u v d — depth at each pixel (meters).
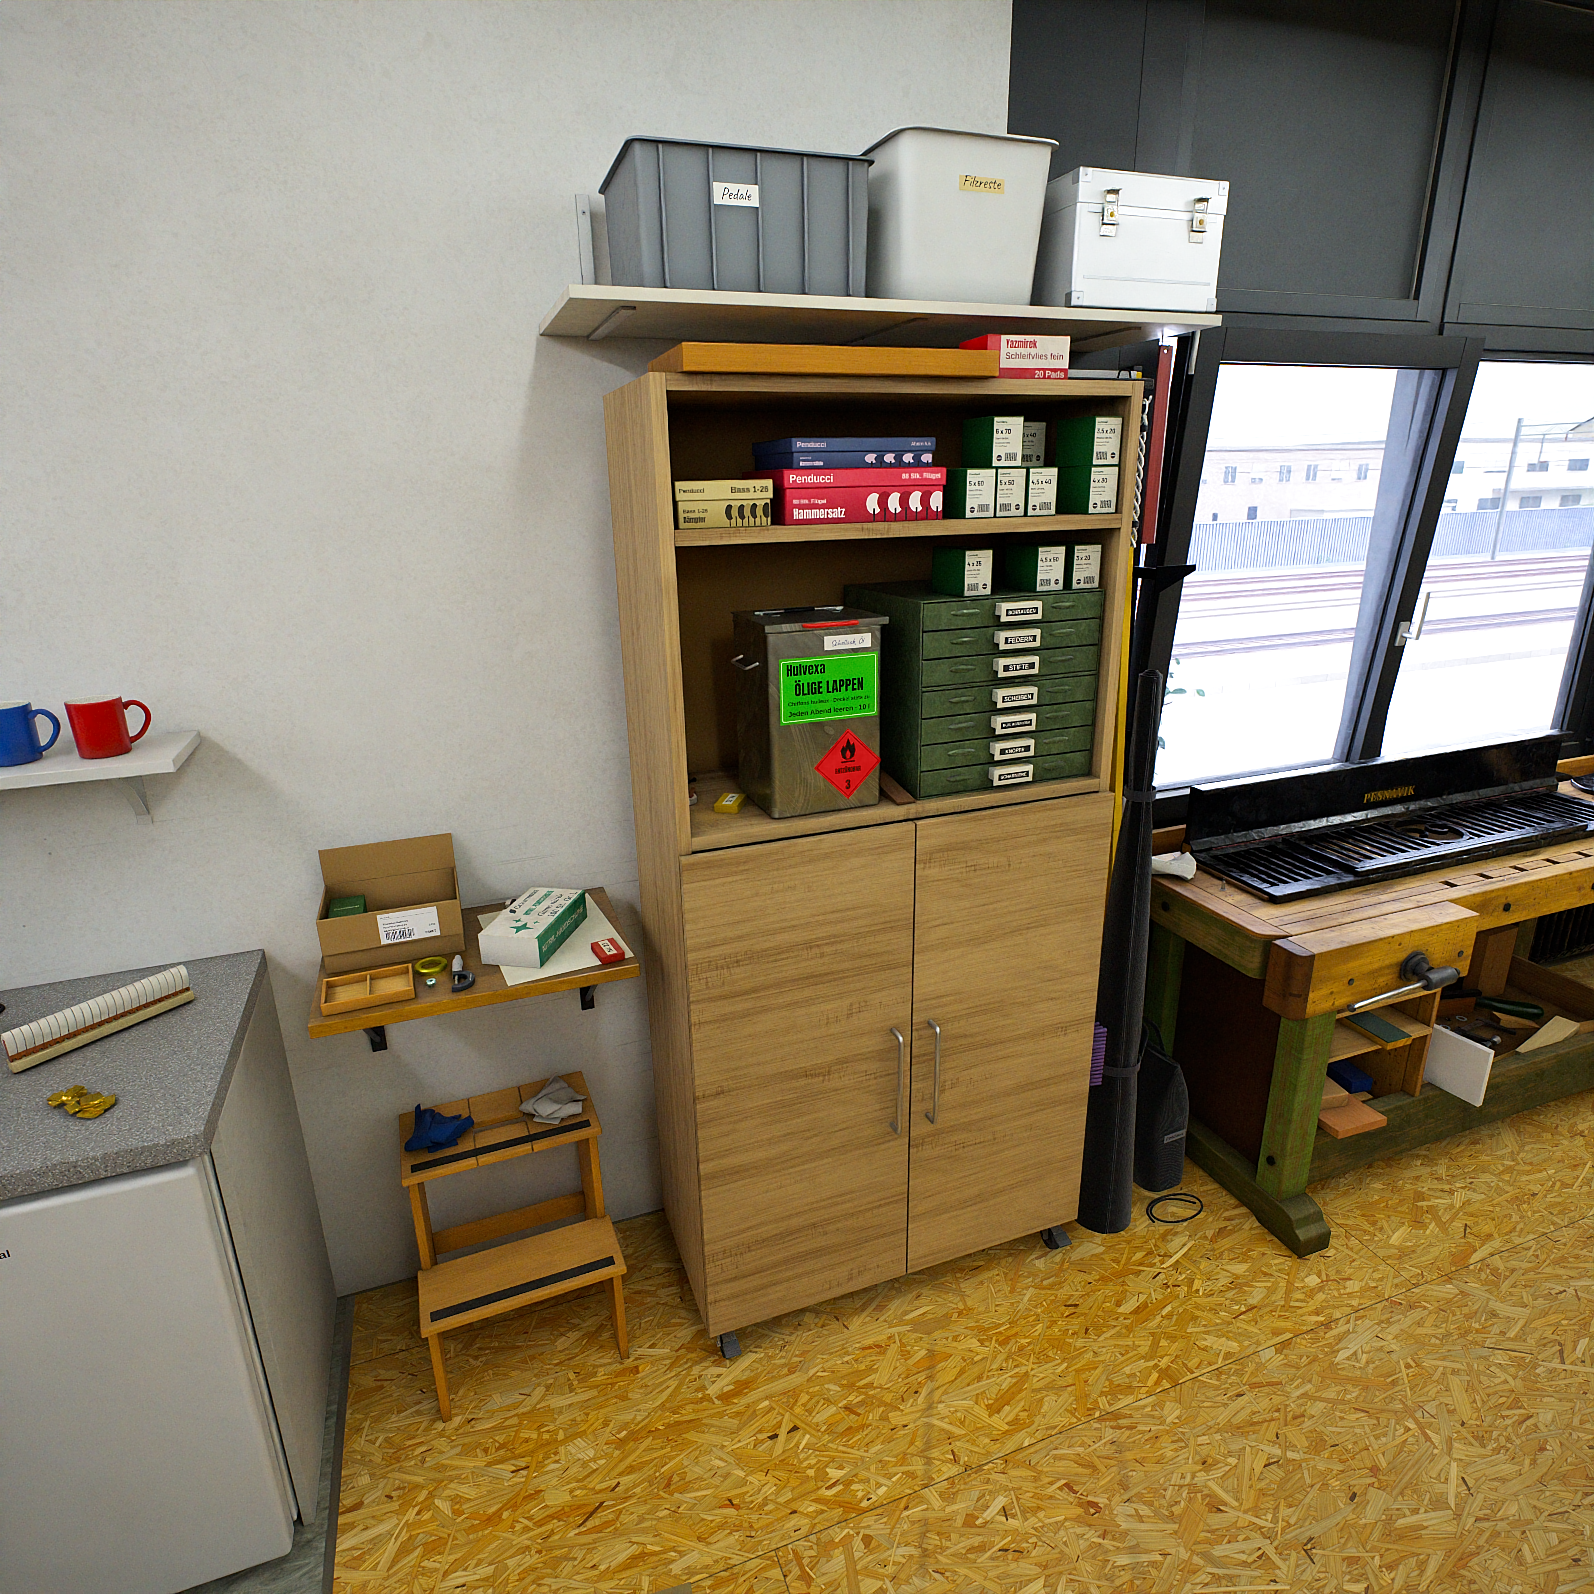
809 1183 1.952
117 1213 1.374
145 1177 1.381
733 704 2.043
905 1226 2.081
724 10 1.757
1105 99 2.053
